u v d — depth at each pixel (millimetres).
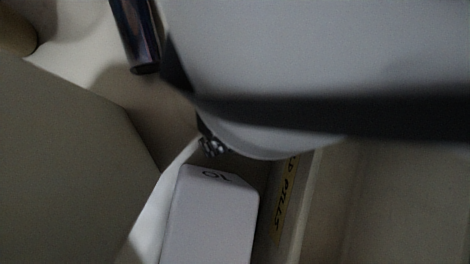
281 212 181
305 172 161
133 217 93
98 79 192
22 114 64
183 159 212
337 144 258
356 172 265
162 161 206
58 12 186
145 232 203
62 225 55
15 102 64
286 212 173
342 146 260
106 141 109
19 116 62
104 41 194
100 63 193
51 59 185
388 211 230
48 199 55
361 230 249
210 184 153
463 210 187
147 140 203
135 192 111
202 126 92
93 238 62
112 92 195
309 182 149
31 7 182
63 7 187
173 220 146
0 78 65
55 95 87
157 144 205
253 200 162
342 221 260
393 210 226
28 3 182
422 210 207
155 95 204
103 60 193
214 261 154
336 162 258
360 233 249
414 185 217
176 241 146
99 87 193
